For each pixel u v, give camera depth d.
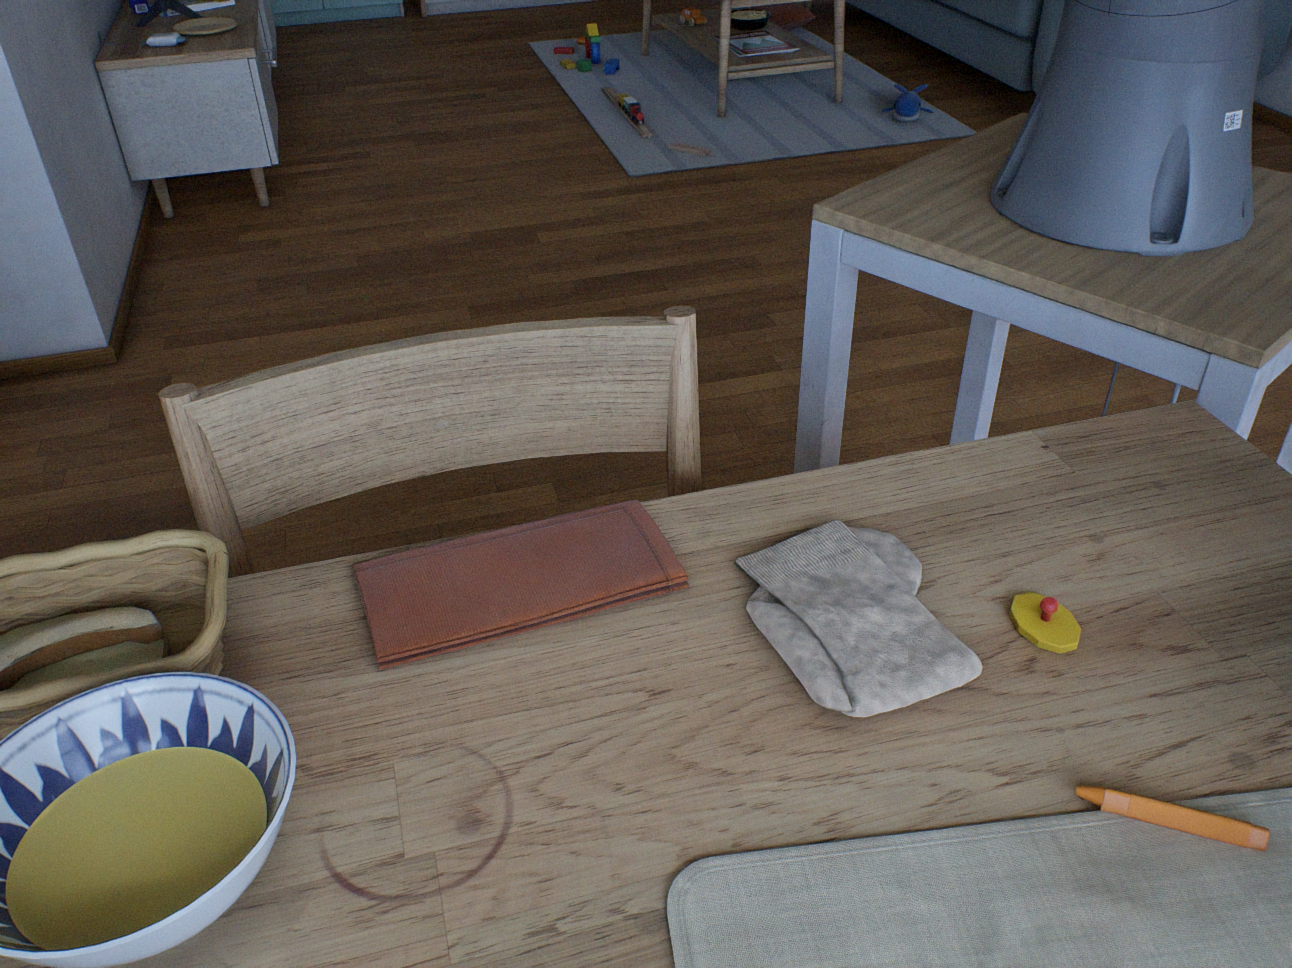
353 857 0.520
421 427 0.877
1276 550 0.690
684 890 0.499
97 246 2.517
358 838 0.529
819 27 4.796
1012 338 2.469
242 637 0.645
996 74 3.602
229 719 0.528
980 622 0.642
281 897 0.503
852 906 0.490
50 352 2.418
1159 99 0.928
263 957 0.479
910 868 0.506
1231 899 0.489
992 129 1.263
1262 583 0.665
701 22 4.172
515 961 0.476
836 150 3.486
